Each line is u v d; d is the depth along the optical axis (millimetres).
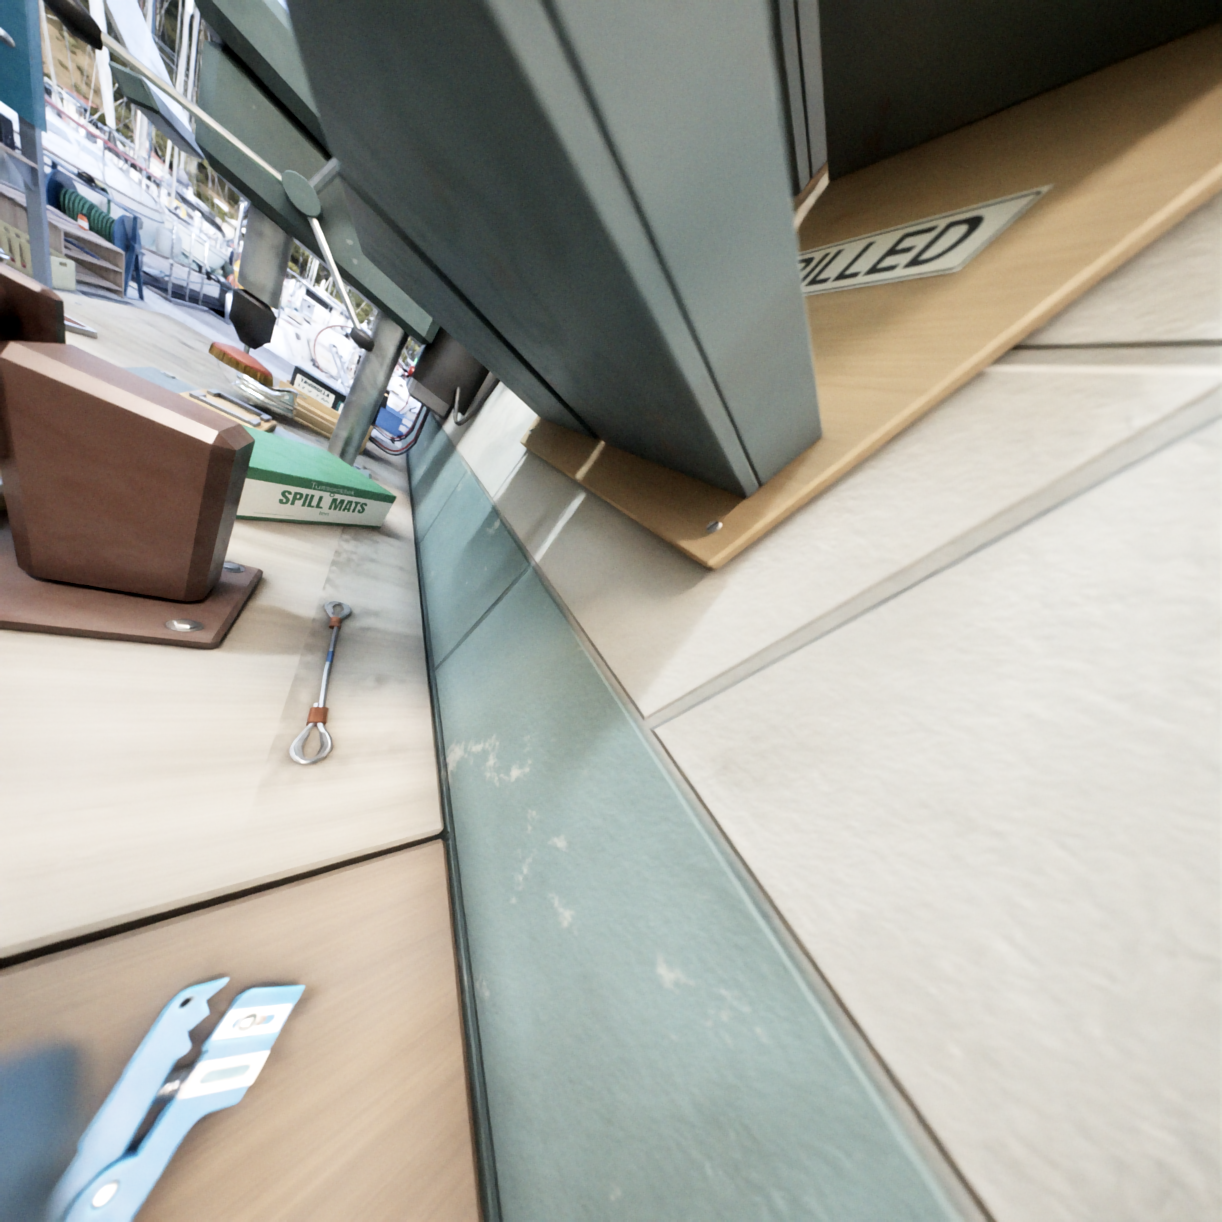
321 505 444
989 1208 66
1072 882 70
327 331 6575
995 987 73
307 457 446
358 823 213
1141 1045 61
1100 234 89
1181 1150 56
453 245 113
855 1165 78
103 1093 110
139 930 138
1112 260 88
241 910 157
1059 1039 66
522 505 336
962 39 110
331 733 248
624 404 138
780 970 98
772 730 118
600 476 228
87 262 2646
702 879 119
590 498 250
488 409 563
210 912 151
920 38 115
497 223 83
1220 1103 55
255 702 233
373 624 372
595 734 175
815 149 163
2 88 1522
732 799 120
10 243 2154
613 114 52
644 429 149
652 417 130
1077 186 96
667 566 176
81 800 154
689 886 121
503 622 287
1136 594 75
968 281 108
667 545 180
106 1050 115
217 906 155
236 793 189
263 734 220
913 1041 78
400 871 206
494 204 77
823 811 102
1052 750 77
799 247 164
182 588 233
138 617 219
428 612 450
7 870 130
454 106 60
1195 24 88
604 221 61
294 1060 135
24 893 128
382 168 98
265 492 372
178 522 200
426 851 224
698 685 143
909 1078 77
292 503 409
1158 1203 56
